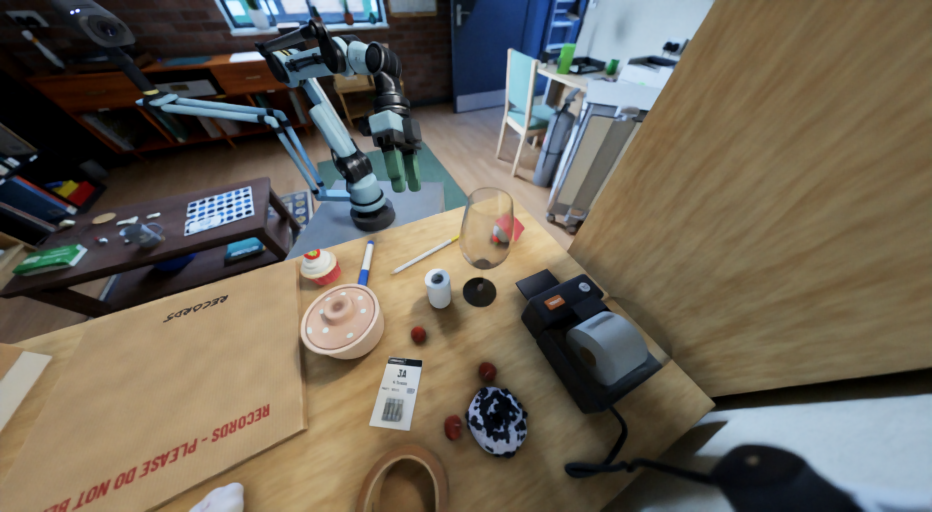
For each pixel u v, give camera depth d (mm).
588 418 329
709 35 248
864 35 178
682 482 277
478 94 3273
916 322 198
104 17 424
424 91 3391
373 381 354
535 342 396
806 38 200
